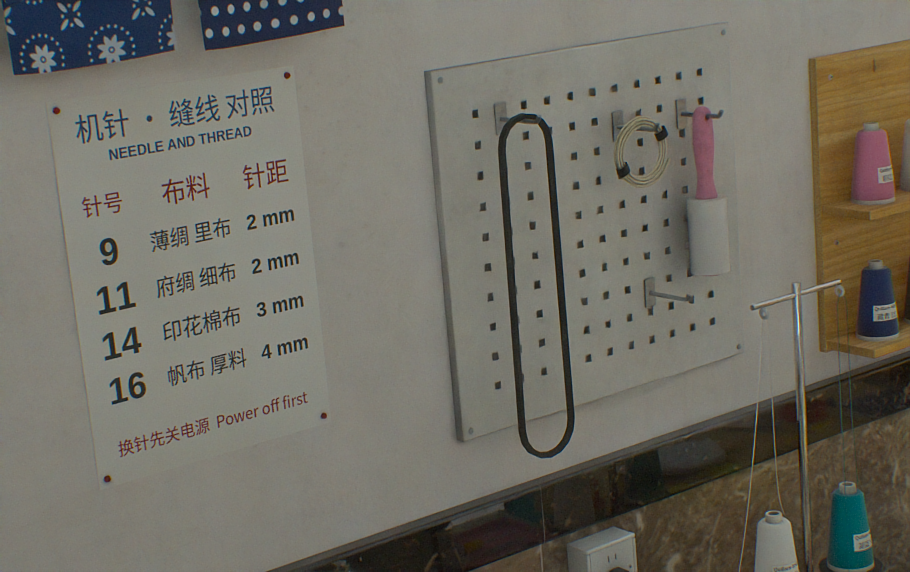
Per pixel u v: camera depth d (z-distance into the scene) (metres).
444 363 2.175
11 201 1.808
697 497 2.450
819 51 2.509
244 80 1.952
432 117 2.102
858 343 2.547
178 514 1.975
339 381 2.083
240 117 1.955
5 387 1.831
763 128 2.461
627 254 2.315
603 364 2.315
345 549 2.096
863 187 2.505
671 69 2.319
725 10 2.386
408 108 2.091
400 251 2.112
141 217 1.898
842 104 2.533
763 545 2.227
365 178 2.067
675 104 2.331
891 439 2.691
